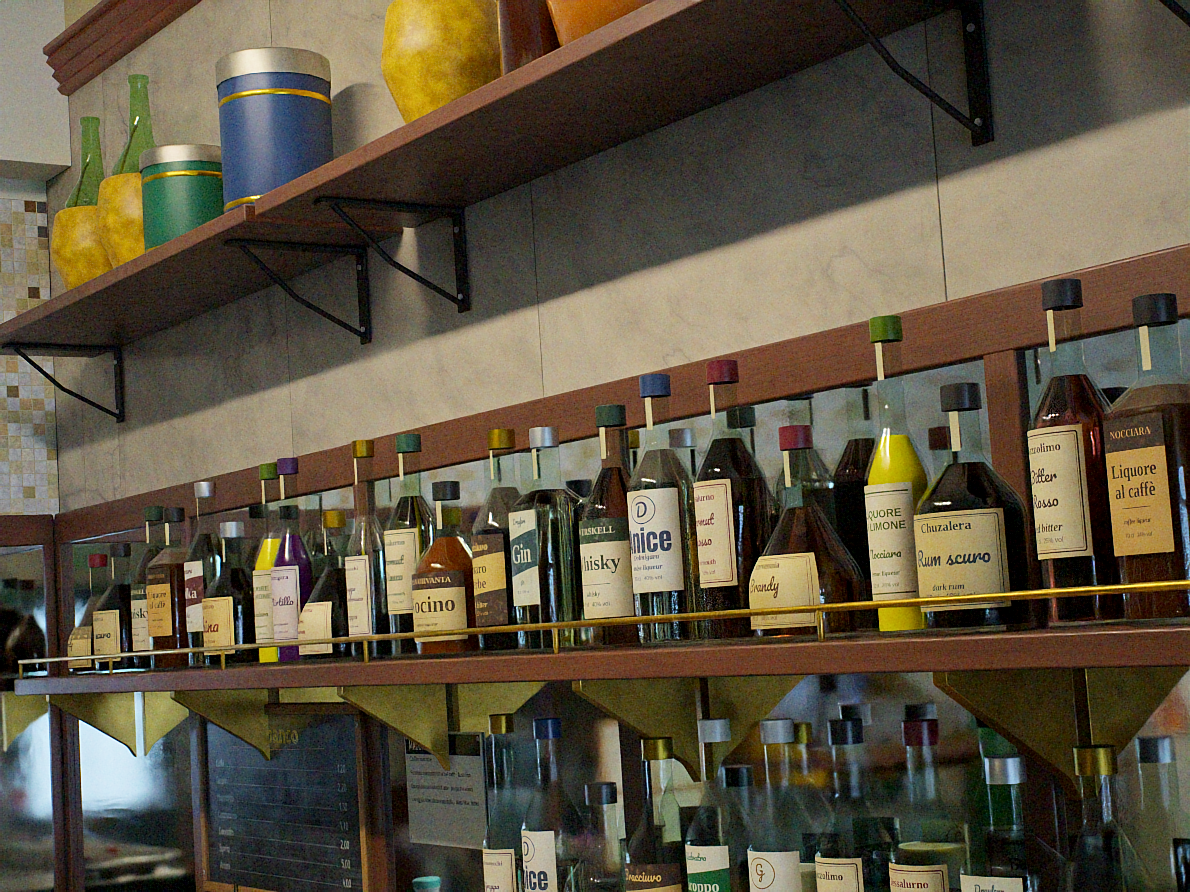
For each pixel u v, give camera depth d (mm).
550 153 2304
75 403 3734
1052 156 1752
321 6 2906
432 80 2298
